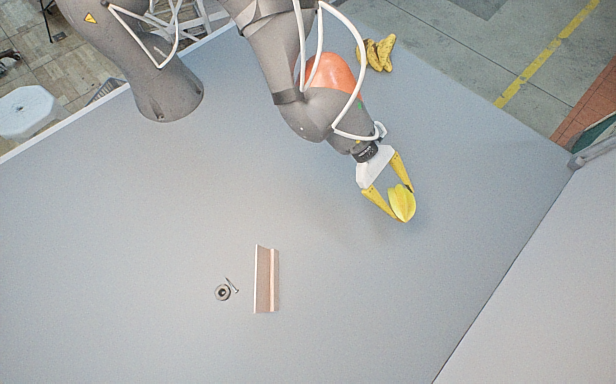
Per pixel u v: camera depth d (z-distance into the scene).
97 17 0.588
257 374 0.612
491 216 0.765
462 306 0.668
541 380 0.403
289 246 0.733
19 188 0.812
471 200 0.785
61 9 0.583
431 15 2.523
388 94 0.956
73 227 0.759
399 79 0.986
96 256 0.725
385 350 0.630
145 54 0.718
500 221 0.758
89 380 0.609
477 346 0.575
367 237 0.742
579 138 1.703
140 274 0.705
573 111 2.040
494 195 0.791
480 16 2.512
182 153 0.859
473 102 0.938
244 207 0.781
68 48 2.369
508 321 0.557
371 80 0.985
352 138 0.516
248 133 0.890
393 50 1.050
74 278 0.702
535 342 0.463
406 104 0.937
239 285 0.692
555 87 2.142
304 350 0.631
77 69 2.261
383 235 0.744
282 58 0.434
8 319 0.662
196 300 0.678
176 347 0.635
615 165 0.674
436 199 0.787
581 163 0.804
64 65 2.282
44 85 2.188
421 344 0.634
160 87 0.815
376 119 0.910
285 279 0.697
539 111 2.042
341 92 0.482
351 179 0.817
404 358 0.623
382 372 0.612
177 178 0.822
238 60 1.033
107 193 0.803
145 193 0.802
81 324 0.657
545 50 2.317
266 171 0.830
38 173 0.833
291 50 0.431
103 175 0.828
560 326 0.447
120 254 0.727
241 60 1.032
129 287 0.692
